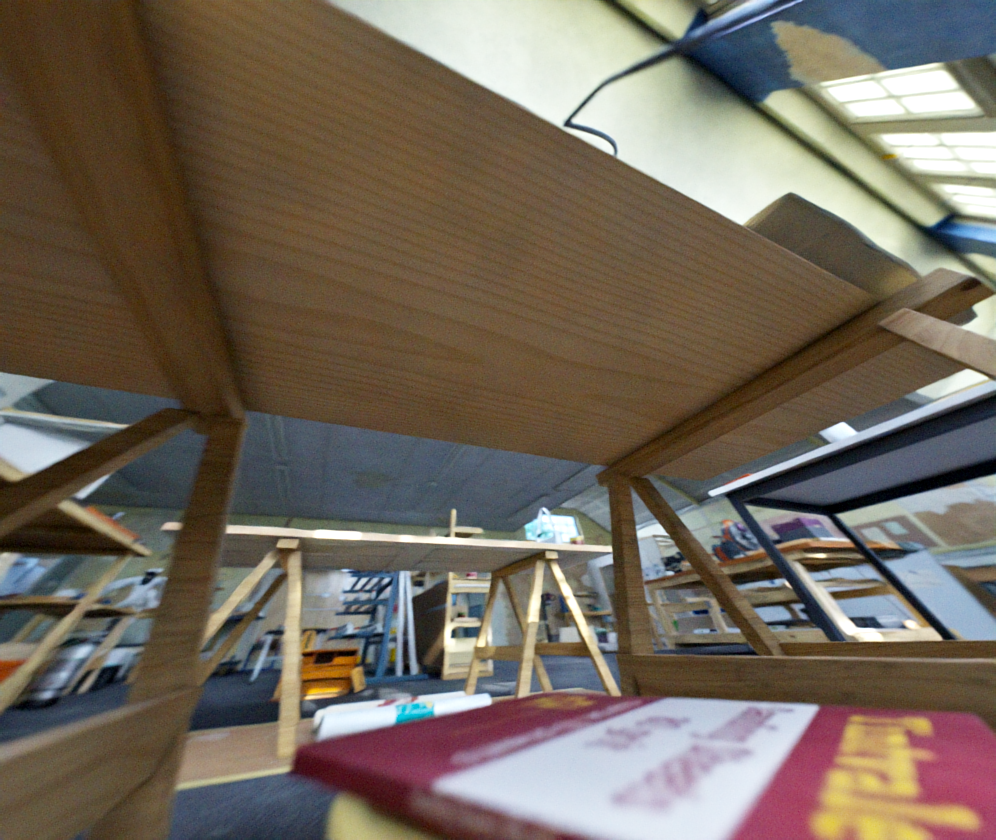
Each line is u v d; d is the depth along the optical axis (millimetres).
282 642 5447
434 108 264
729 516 7275
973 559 4294
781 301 436
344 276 380
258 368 498
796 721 175
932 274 405
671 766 125
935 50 1346
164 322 379
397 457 5179
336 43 233
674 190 321
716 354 515
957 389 4291
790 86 2025
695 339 487
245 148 280
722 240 364
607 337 476
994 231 2829
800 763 122
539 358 506
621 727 180
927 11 1210
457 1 1851
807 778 110
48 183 294
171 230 300
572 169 303
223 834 535
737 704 220
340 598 6415
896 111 2111
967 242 3096
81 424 2379
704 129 2427
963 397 664
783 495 1098
